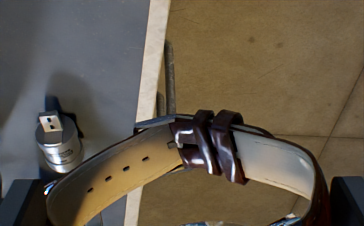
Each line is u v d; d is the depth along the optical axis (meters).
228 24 1.120
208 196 1.566
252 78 1.233
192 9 1.089
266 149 0.162
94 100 0.421
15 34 0.371
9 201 0.139
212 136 0.172
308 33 1.143
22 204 0.138
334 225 0.151
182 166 0.188
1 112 0.427
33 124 0.439
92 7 0.358
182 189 1.535
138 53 0.389
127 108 0.429
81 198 0.175
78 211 0.175
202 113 0.172
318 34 1.146
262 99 1.284
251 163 0.170
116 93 0.417
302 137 1.390
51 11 0.359
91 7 0.358
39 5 0.355
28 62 0.390
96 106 0.426
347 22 1.124
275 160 0.163
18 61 0.389
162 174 0.186
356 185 0.146
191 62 1.192
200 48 1.164
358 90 1.273
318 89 1.266
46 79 0.403
